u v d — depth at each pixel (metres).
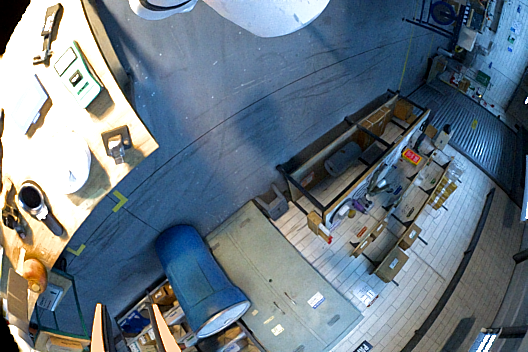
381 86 2.975
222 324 1.524
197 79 1.104
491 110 4.127
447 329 1.774
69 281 0.691
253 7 0.110
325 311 1.725
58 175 0.202
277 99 1.738
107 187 0.372
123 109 0.315
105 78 0.238
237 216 2.320
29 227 0.152
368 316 2.046
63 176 0.210
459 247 2.355
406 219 2.678
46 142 0.168
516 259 1.993
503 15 2.272
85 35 0.138
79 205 0.310
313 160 2.463
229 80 1.285
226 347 1.541
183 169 1.463
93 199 0.345
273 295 1.833
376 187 2.671
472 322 1.731
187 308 1.260
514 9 1.793
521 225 2.324
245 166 2.002
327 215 2.016
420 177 2.833
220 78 1.223
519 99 3.542
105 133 0.302
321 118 2.413
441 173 3.053
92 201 0.344
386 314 2.033
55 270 0.566
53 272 0.541
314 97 2.070
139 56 0.719
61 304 0.724
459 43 1.804
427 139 3.484
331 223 2.264
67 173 0.217
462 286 2.052
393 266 2.120
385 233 2.603
